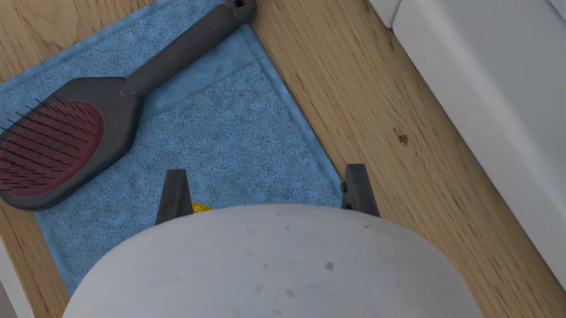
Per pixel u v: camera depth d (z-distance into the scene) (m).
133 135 0.334
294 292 0.061
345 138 0.337
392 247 0.071
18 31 0.367
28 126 0.328
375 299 0.062
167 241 0.071
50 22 0.367
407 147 0.333
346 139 0.337
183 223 0.075
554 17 0.265
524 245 0.317
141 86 0.333
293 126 0.336
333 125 0.339
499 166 0.288
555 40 0.263
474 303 0.075
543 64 0.261
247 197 0.329
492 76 0.262
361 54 0.347
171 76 0.339
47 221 0.335
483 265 0.316
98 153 0.326
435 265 0.073
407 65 0.343
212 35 0.337
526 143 0.256
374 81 0.343
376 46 0.347
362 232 0.072
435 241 0.321
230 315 0.058
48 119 0.328
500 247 0.317
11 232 0.340
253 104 0.341
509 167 0.277
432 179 0.328
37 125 0.322
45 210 0.337
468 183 0.326
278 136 0.336
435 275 0.071
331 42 0.350
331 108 0.341
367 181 0.101
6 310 1.069
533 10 0.267
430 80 0.315
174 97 0.346
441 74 0.296
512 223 0.320
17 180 0.322
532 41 0.264
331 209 0.077
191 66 0.349
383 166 0.332
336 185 0.327
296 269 0.063
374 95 0.341
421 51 0.305
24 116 0.321
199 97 0.344
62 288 0.330
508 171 0.281
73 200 0.337
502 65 0.262
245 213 0.074
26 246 0.337
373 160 0.333
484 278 0.315
